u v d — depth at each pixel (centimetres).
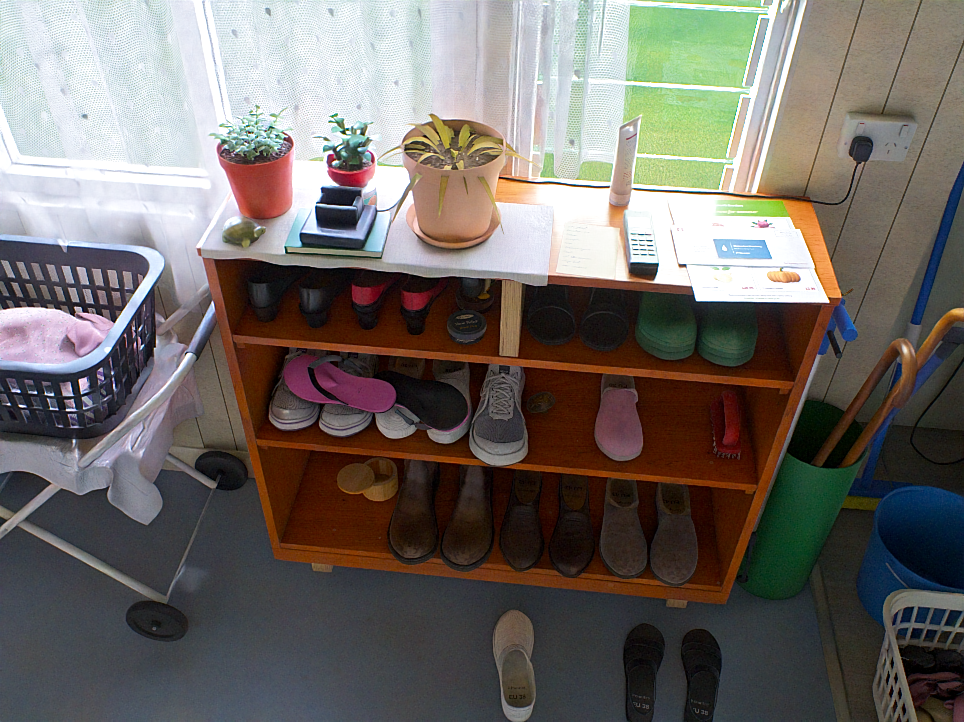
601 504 213.3
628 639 199.0
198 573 213.4
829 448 173.4
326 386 179.5
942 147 154.8
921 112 150.9
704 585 197.1
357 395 177.6
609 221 155.3
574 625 204.9
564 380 194.0
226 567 214.8
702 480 173.7
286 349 195.6
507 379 179.4
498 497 214.3
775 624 206.0
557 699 191.5
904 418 252.5
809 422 197.2
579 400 189.5
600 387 192.6
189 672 194.5
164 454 182.4
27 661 195.7
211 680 193.2
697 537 206.6
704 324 156.5
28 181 167.6
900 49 144.2
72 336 170.7
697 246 149.3
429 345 159.4
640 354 158.7
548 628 204.2
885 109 151.2
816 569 217.2
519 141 153.7
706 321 156.3
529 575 201.0
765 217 156.6
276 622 204.0
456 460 177.4
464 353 158.0
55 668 194.6
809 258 147.3
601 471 175.0
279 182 149.2
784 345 161.3
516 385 180.8
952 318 147.1
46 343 169.1
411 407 174.9
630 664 192.2
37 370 149.6
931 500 206.7
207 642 199.9
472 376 194.4
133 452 168.3
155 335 181.3
